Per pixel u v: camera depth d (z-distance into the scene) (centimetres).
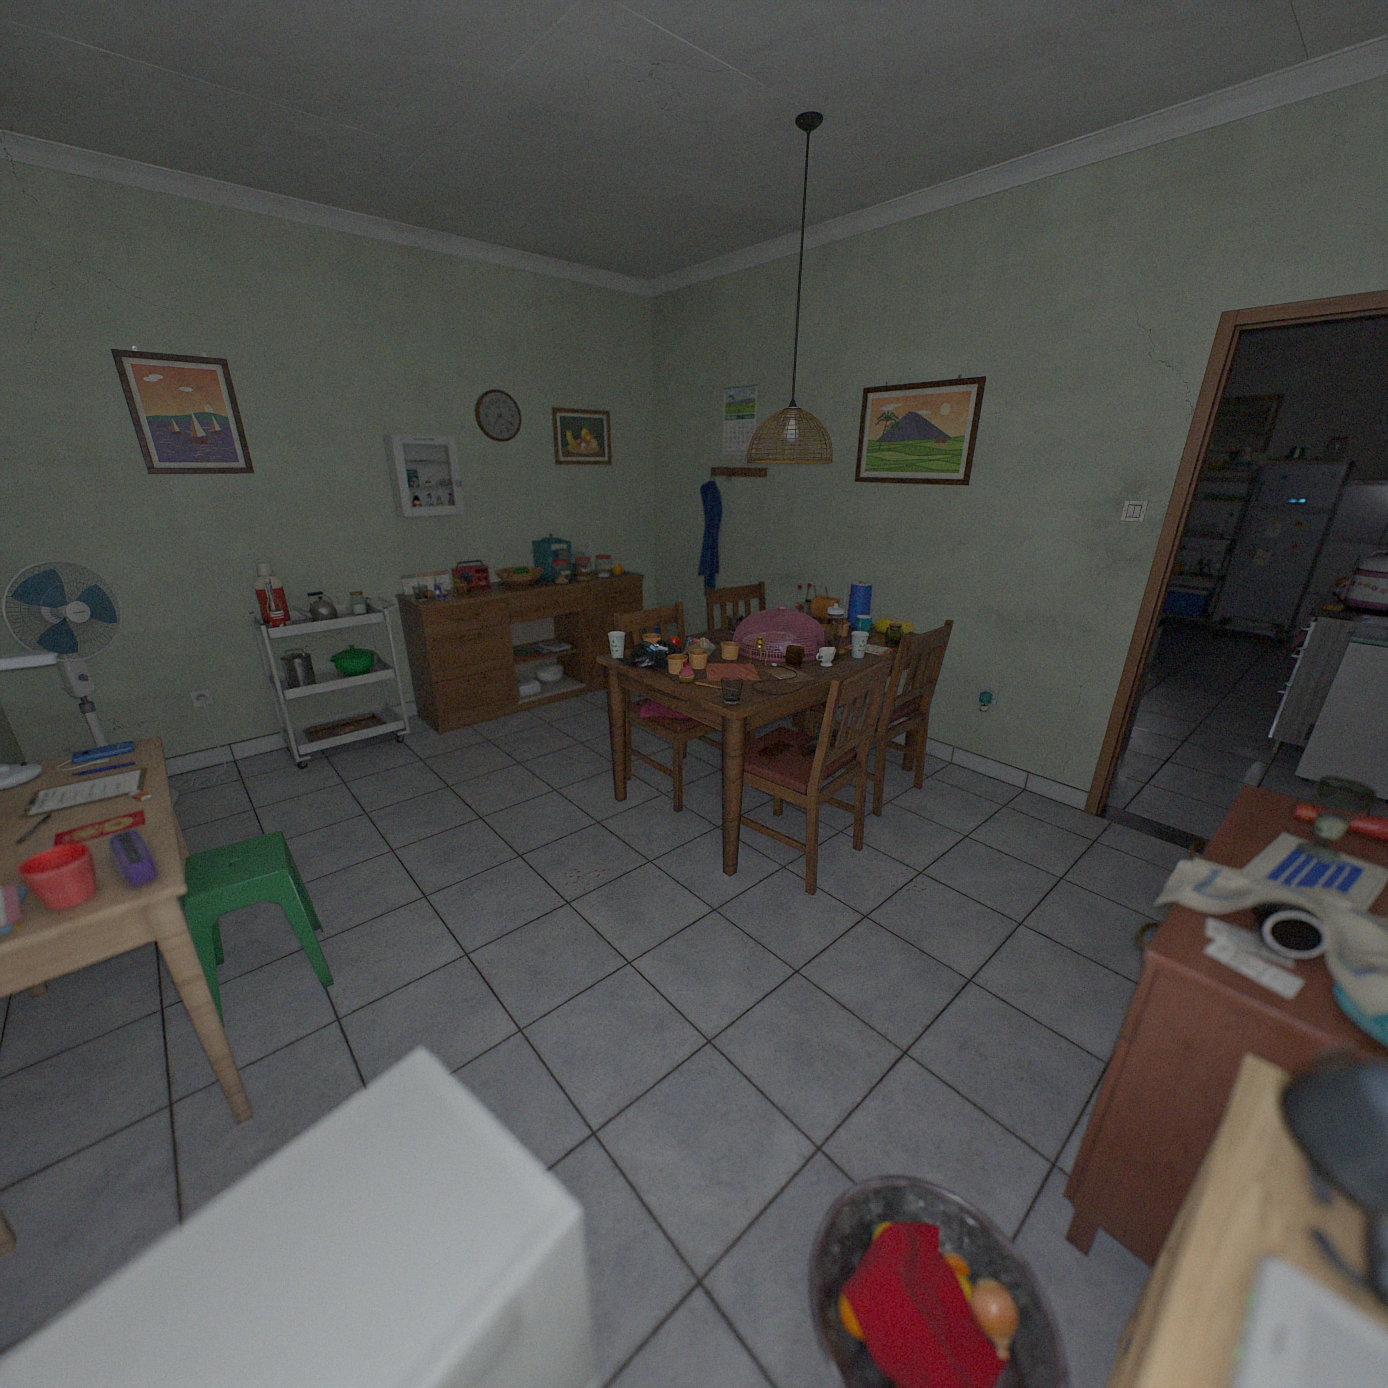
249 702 341.8
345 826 283.4
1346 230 195.8
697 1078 168.4
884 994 195.2
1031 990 196.9
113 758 185.1
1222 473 618.0
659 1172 146.1
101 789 166.9
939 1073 170.1
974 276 278.2
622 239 344.2
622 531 473.5
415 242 332.3
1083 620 278.4
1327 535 563.8
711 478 432.3
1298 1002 95.7
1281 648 561.6
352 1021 185.1
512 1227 70.4
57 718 291.9
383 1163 76.7
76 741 298.6
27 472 264.2
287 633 310.6
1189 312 227.8
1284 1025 93.4
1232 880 121.3
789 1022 185.3
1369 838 137.6
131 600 297.7
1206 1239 70.0
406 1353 60.4
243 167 260.9
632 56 188.3
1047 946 214.8
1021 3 165.9
